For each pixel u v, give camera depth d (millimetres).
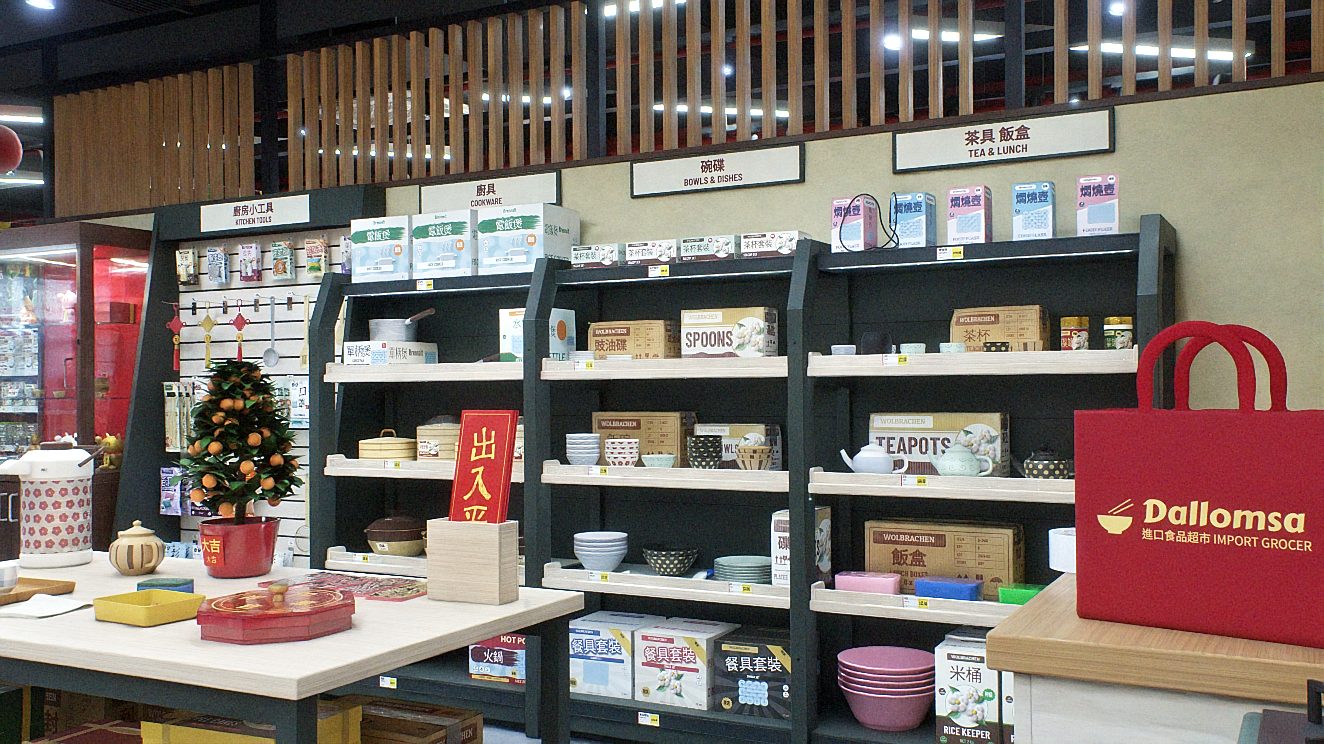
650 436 4015
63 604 2367
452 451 4290
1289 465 1145
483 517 2416
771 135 4014
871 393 3803
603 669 3888
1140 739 1155
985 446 3505
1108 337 3277
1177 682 1121
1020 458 3582
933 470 3577
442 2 5416
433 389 4644
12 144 6597
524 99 6443
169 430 5161
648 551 3863
